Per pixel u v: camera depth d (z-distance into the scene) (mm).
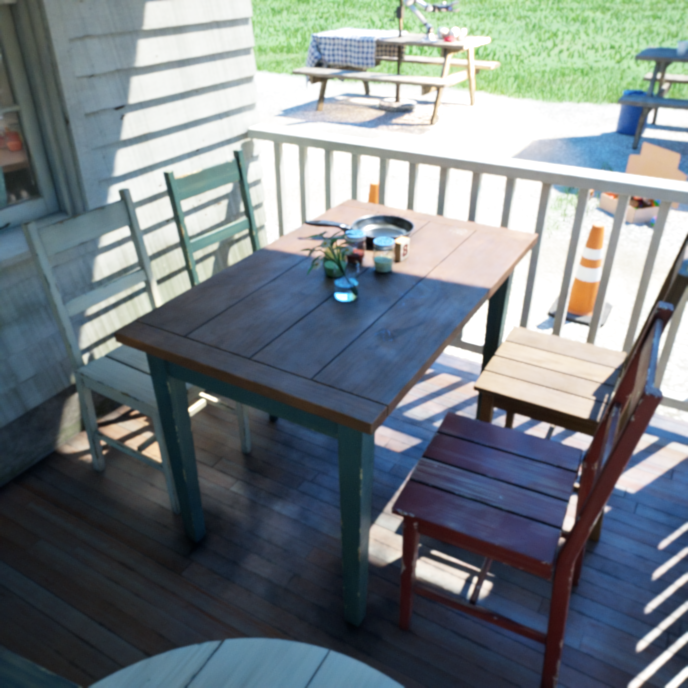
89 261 2234
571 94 7784
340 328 1574
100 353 2385
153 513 2062
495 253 1961
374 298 1710
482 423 1731
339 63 7160
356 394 1339
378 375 1397
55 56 1911
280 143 2744
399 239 1904
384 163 2521
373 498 2114
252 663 842
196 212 2639
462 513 1454
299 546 1944
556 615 1419
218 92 2566
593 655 1639
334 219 2221
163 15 2227
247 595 1797
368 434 1378
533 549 1364
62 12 1894
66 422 2343
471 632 1695
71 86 1981
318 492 2138
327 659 846
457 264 1894
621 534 1978
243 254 2977
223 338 1536
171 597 1792
